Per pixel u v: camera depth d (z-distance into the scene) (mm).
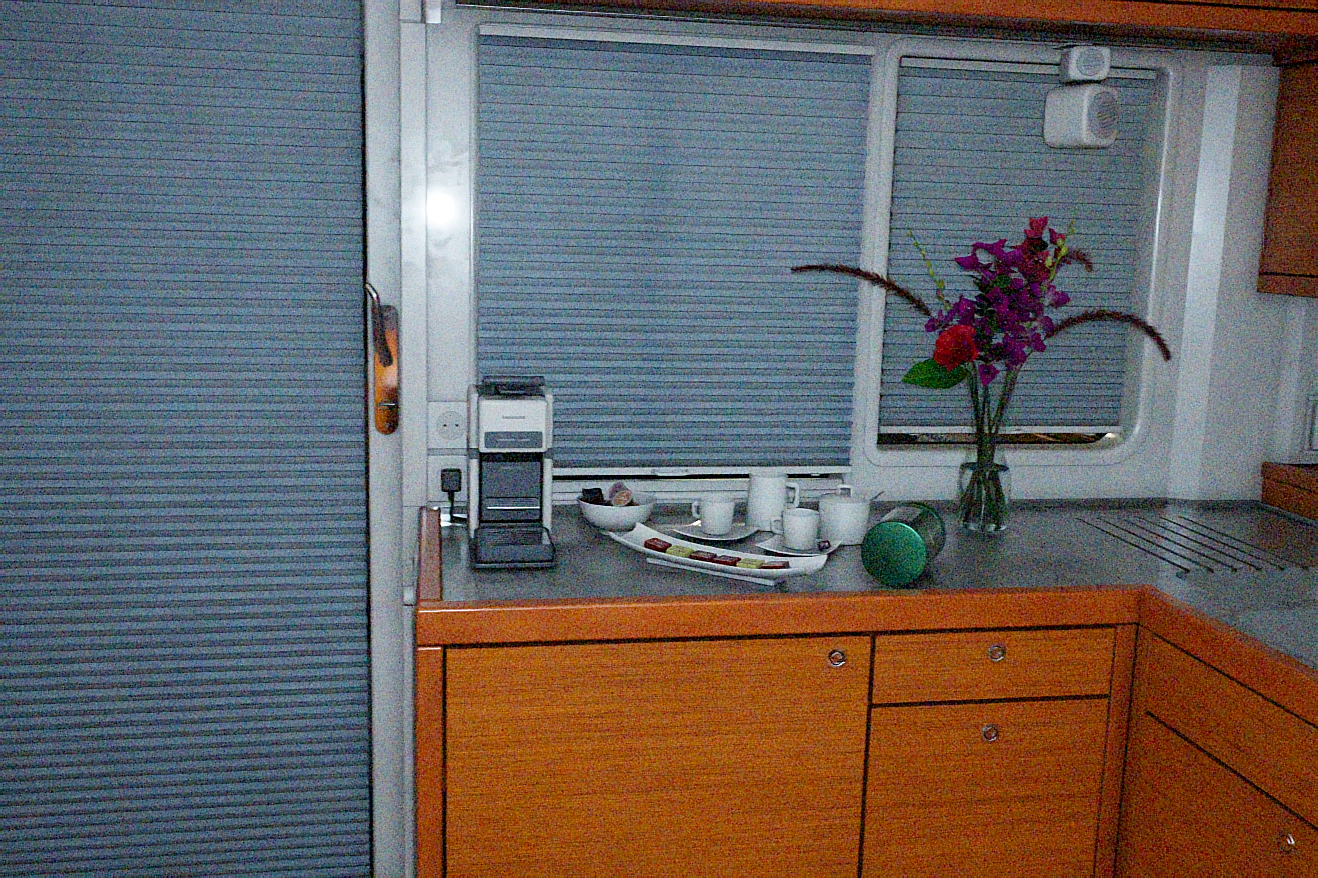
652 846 1737
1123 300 2406
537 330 2168
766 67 2157
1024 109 2307
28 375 2179
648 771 1717
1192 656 1684
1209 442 2417
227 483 2268
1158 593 1786
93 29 2102
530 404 1895
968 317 2075
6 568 2230
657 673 1695
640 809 1725
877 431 2328
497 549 1853
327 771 2390
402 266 2117
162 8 2114
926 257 2320
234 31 2141
